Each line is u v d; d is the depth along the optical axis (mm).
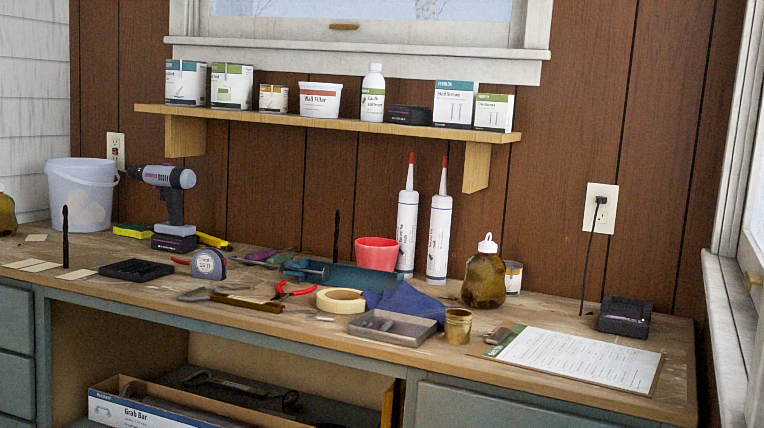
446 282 1735
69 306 1688
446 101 1611
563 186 1657
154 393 1796
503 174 1709
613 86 1584
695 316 1580
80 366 1745
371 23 1825
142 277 1555
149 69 2083
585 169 1632
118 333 1855
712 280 1198
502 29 1696
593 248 1648
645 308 1456
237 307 1434
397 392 1545
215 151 2029
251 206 2006
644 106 1565
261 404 1905
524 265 1718
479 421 1200
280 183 1958
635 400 1105
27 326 1606
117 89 2140
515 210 1709
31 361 1625
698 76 1514
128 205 2183
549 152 1659
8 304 1619
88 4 2141
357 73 1811
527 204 1695
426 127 1595
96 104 2180
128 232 1999
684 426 1072
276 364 2024
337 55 1827
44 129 2146
